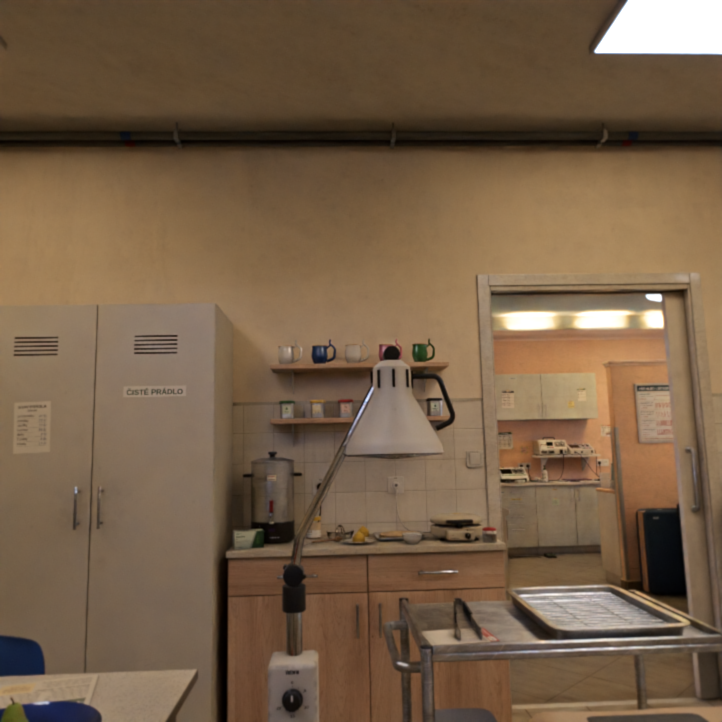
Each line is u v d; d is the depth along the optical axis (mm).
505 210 3385
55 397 2662
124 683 1438
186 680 1449
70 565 2572
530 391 7845
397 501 3151
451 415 1148
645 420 5682
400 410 1097
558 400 7844
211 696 2528
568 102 3128
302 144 3314
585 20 2525
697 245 3403
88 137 3195
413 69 2827
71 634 2536
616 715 1111
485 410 3220
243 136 3226
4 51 2583
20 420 2642
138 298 3237
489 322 3284
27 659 1632
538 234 3374
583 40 2650
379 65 2792
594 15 2497
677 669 3570
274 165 3365
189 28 2520
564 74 2891
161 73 2815
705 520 3238
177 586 2578
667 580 5300
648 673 3518
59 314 2710
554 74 2889
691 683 3359
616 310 8066
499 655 1286
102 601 2558
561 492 7431
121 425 2657
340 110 3155
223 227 3307
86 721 1102
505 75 2888
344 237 3327
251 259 3290
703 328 3328
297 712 1018
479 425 3221
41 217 3274
